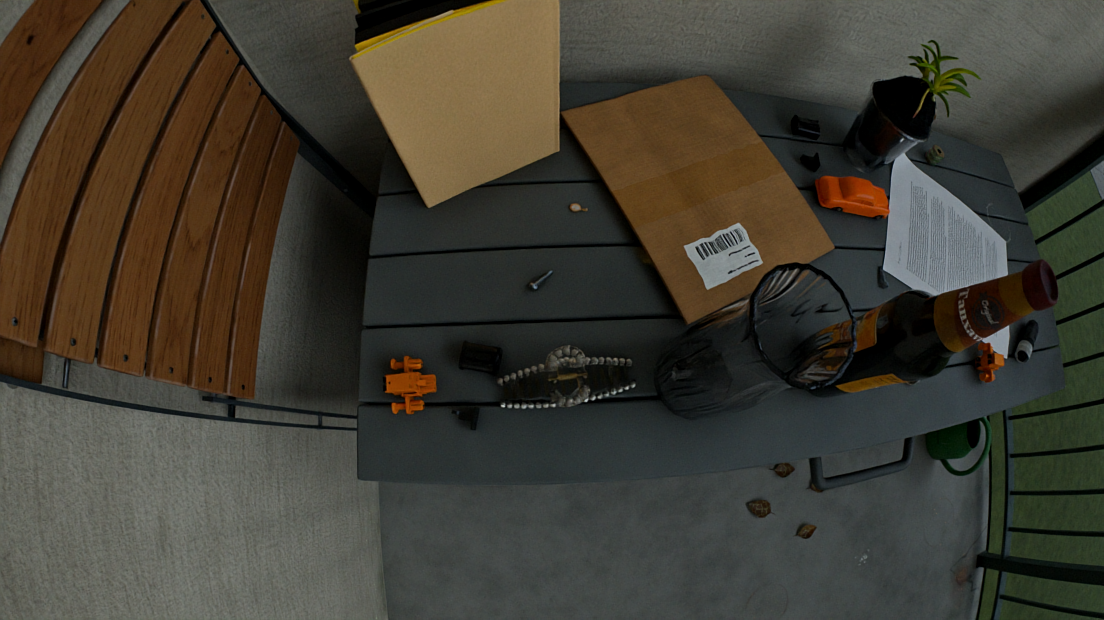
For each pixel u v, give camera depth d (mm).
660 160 448
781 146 464
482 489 872
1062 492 509
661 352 400
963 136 549
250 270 422
